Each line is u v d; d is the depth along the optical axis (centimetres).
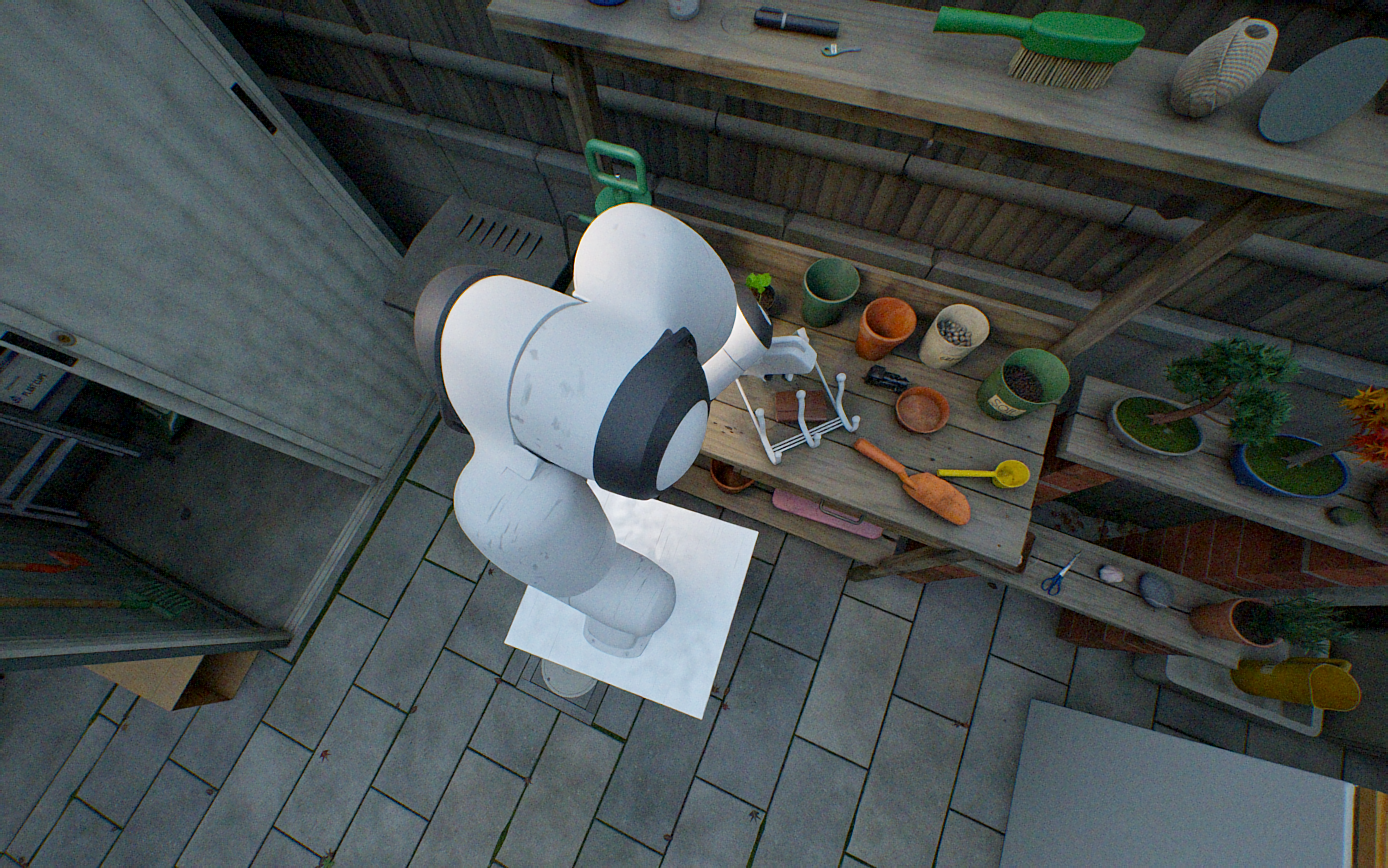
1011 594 159.6
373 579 180.2
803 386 94.3
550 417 23.7
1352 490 83.9
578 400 22.9
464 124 122.8
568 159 116.4
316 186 126.5
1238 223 58.0
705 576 87.7
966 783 145.8
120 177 93.4
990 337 92.7
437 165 138.3
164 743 169.7
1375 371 85.6
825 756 151.0
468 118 120.5
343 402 159.4
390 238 151.3
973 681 153.3
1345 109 41.9
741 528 89.7
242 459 199.6
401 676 169.2
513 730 161.1
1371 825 73.4
